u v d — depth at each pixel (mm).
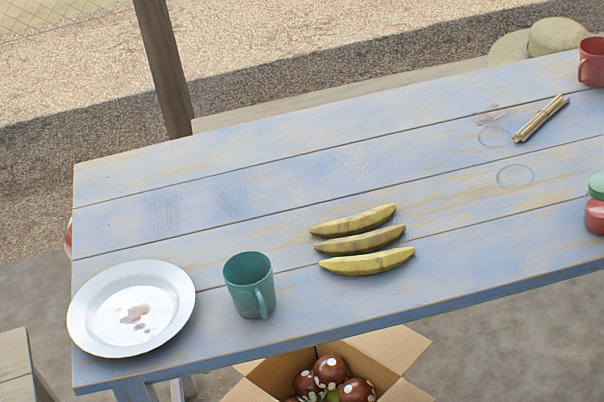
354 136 1926
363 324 1529
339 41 3703
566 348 2313
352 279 1602
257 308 1546
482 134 1864
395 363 2093
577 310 2407
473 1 3806
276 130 1987
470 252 1607
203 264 1692
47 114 3631
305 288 1604
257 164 1905
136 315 1607
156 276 1661
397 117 1955
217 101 3495
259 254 1565
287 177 1852
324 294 1585
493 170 1772
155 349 1544
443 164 1808
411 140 1884
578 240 1584
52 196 3192
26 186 3267
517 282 1538
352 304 1556
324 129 1962
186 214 1811
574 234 1597
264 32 3858
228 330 1554
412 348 2115
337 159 1872
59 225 3057
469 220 1672
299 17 3914
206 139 2002
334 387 2191
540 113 1858
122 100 3616
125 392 1601
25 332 2030
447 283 1558
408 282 1575
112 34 4068
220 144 1979
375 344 2147
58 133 3507
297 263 1656
